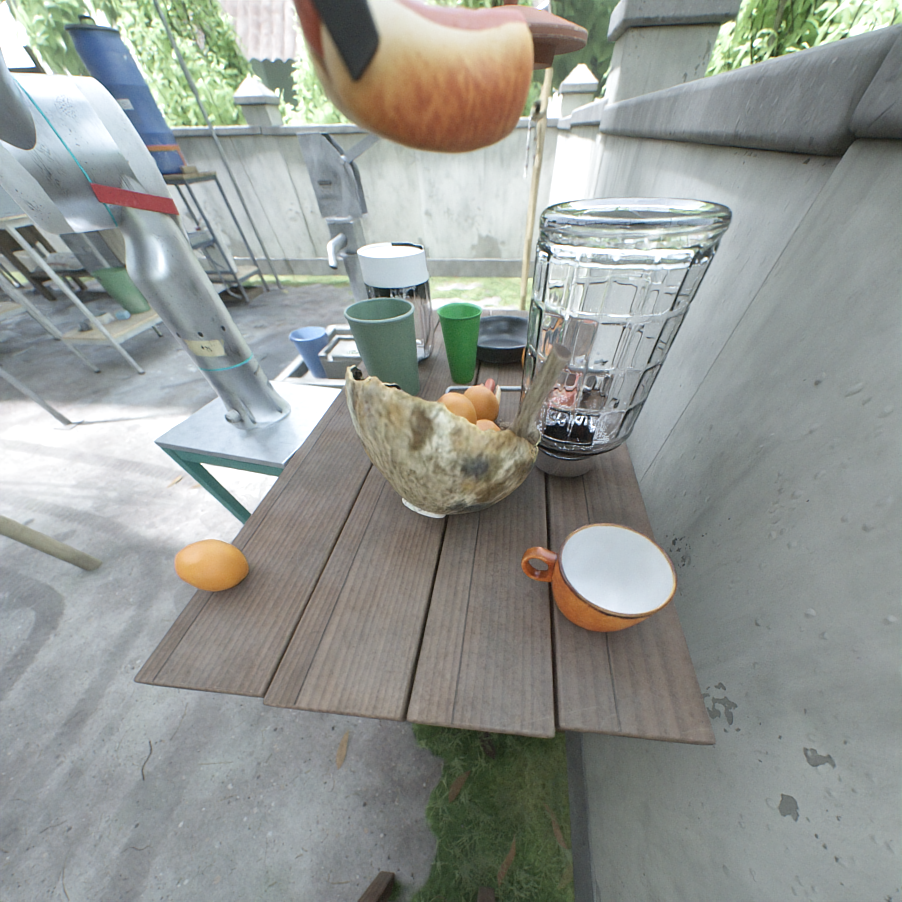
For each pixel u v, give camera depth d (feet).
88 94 1.218
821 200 0.865
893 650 0.632
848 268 0.780
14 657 3.503
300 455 1.460
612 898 1.756
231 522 4.669
